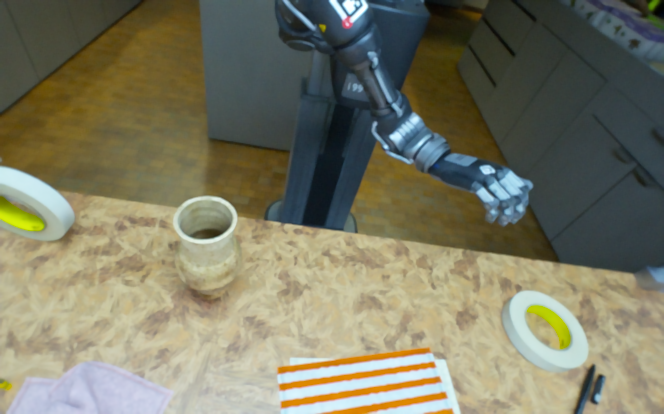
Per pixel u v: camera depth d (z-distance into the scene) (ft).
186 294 1.711
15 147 5.552
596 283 2.277
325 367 1.589
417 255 2.157
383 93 1.732
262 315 1.710
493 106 8.725
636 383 1.834
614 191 5.187
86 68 7.418
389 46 2.192
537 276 2.223
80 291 1.626
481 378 1.697
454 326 1.865
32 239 1.758
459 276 2.105
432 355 1.725
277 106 5.956
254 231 2.051
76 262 1.719
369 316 1.813
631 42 5.384
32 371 1.378
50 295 1.589
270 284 1.833
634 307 2.196
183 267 1.428
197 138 6.527
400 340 1.754
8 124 5.869
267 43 5.174
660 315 2.190
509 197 1.609
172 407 1.382
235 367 1.526
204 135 6.625
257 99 5.871
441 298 1.973
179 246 1.477
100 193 5.244
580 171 5.843
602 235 5.270
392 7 2.040
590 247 5.439
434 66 11.065
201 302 1.697
